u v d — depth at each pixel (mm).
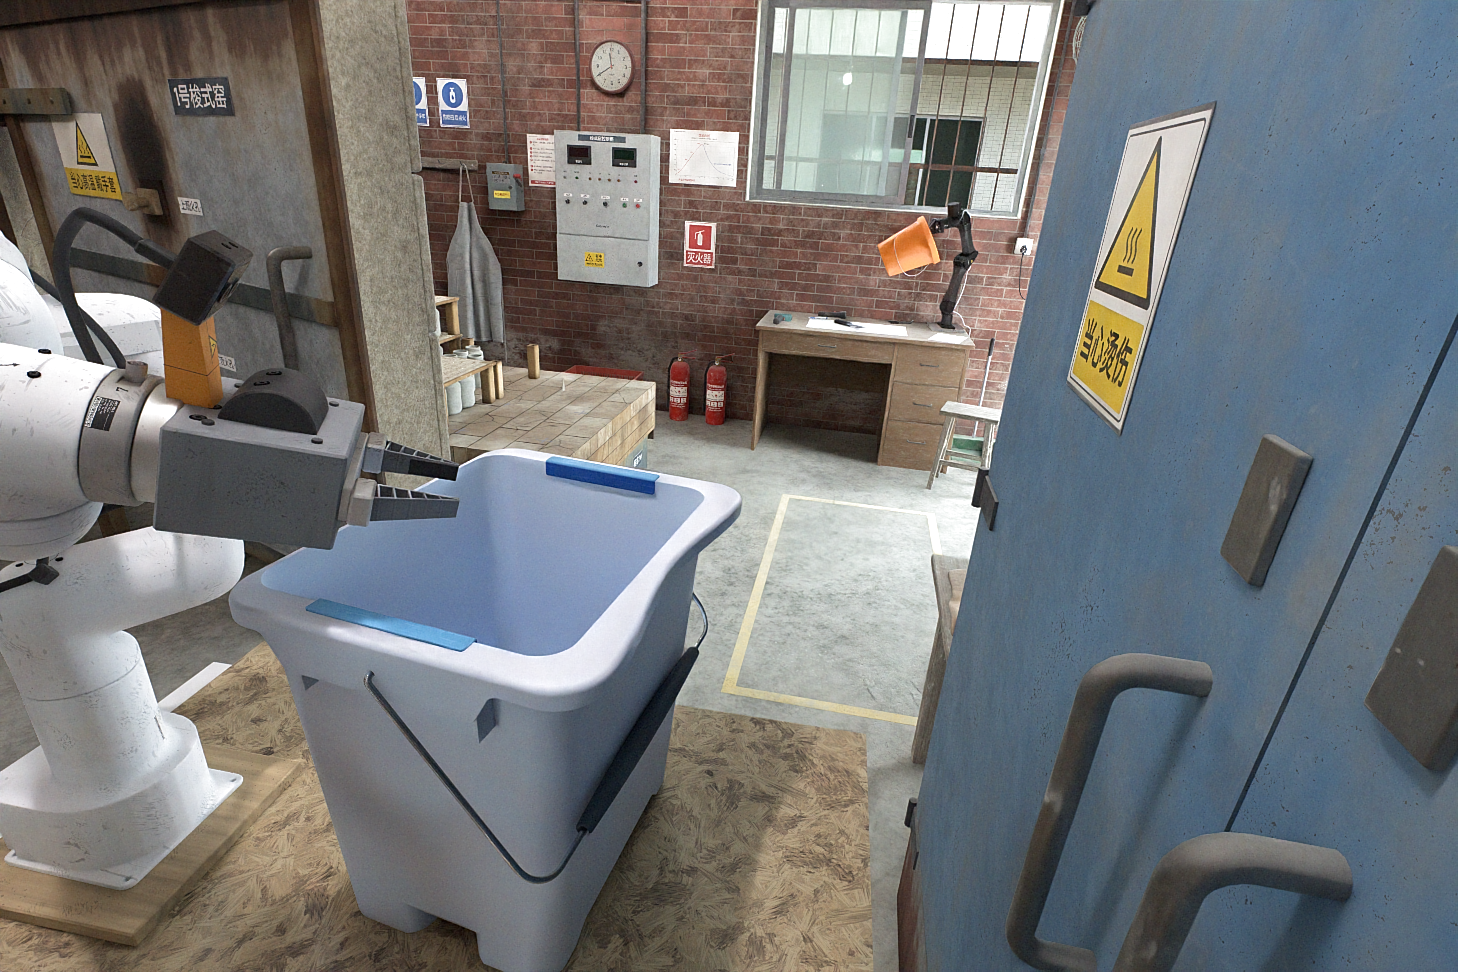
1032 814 753
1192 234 554
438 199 4703
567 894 543
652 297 4675
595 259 4434
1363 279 357
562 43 4210
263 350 1653
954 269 4136
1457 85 314
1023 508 947
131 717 617
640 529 703
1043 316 972
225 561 636
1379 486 329
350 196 1356
